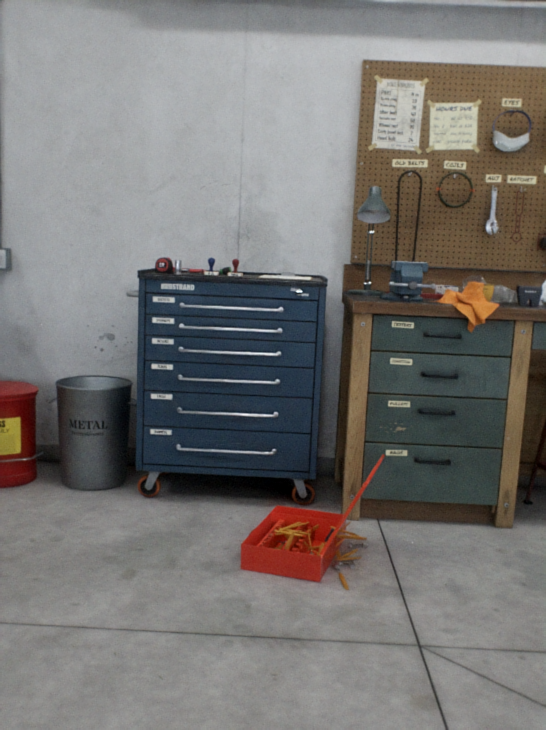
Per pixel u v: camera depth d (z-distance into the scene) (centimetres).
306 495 317.0
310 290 298.0
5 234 349.1
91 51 335.5
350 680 188.3
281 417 306.1
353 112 336.8
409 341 290.4
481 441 295.9
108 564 250.4
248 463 309.5
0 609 216.5
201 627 211.4
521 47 330.8
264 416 302.0
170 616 216.9
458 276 343.8
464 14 329.2
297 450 308.1
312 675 189.8
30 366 358.6
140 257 349.2
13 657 191.9
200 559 257.8
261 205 344.2
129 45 334.7
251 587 238.0
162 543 270.3
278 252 347.3
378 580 247.4
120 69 336.4
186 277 297.8
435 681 189.6
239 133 339.4
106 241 348.5
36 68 337.2
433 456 297.3
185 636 206.1
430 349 290.7
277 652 200.0
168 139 340.6
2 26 334.8
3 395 315.7
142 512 301.0
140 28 333.5
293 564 245.3
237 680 186.1
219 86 336.5
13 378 359.7
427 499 300.1
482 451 296.5
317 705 177.2
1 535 271.0
